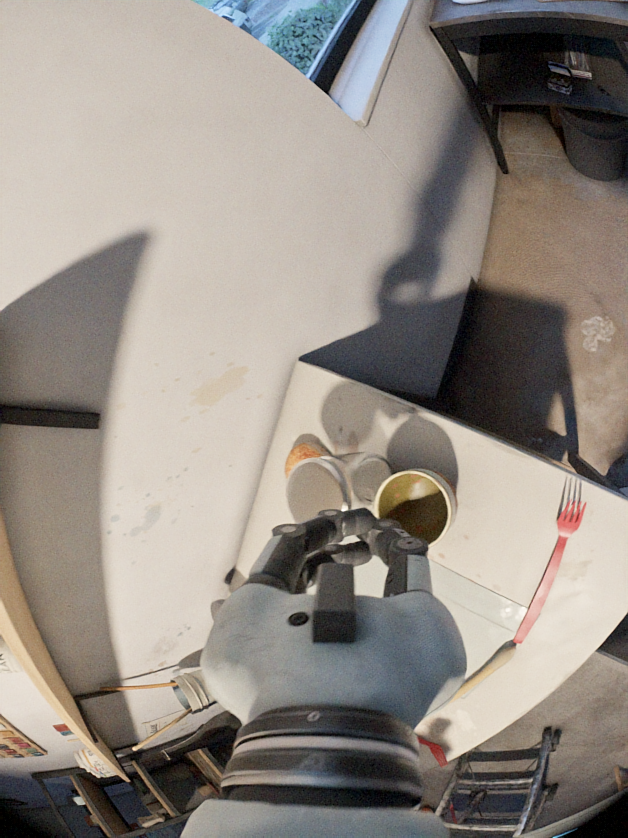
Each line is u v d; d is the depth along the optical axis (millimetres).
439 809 333
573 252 794
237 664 83
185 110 256
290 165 388
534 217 892
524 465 278
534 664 207
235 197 357
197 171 308
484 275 1061
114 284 299
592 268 745
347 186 477
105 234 269
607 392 719
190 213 327
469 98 665
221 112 285
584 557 209
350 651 78
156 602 490
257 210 387
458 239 849
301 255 469
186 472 457
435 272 797
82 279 270
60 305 262
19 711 242
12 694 239
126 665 473
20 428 262
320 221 468
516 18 220
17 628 165
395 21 348
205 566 555
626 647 336
